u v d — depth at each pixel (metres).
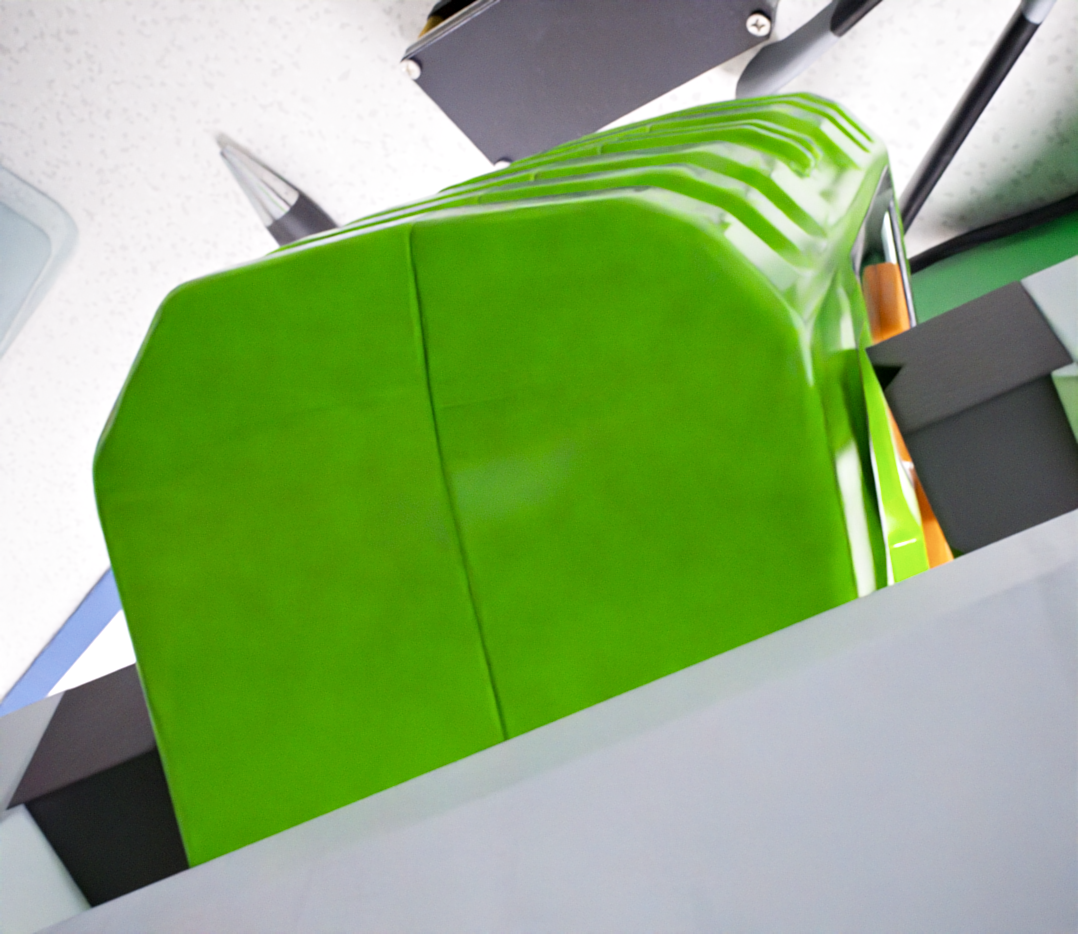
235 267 0.098
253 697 0.098
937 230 0.338
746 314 0.090
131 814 0.110
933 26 0.308
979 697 0.059
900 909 0.052
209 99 0.374
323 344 0.095
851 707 0.061
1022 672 0.059
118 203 0.405
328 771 0.098
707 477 0.091
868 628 0.066
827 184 0.149
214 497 0.096
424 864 0.065
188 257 0.411
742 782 0.060
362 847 0.067
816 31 0.273
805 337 0.091
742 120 0.169
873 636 0.065
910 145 0.327
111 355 0.445
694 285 0.091
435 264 0.094
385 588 0.096
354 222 0.127
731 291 0.091
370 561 0.095
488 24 0.317
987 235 0.330
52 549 0.519
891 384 0.107
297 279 0.096
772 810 0.058
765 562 0.092
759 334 0.090
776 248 0.106
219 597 0.097
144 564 0.098
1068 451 0.101
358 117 0.364
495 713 0.096
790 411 0.090
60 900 0.110
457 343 0.093
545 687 0.095
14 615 0.553
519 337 0.093
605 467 0.092
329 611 0.096
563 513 0.093
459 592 0.095
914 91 0.318
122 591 0.099
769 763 0.061
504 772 0.068
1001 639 0.061
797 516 0.091
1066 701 0.057
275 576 0.097
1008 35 0.260
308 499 0.095
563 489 0.093
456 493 0.094
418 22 0.342
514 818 0.065
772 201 0.120
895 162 0.330
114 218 0.409
